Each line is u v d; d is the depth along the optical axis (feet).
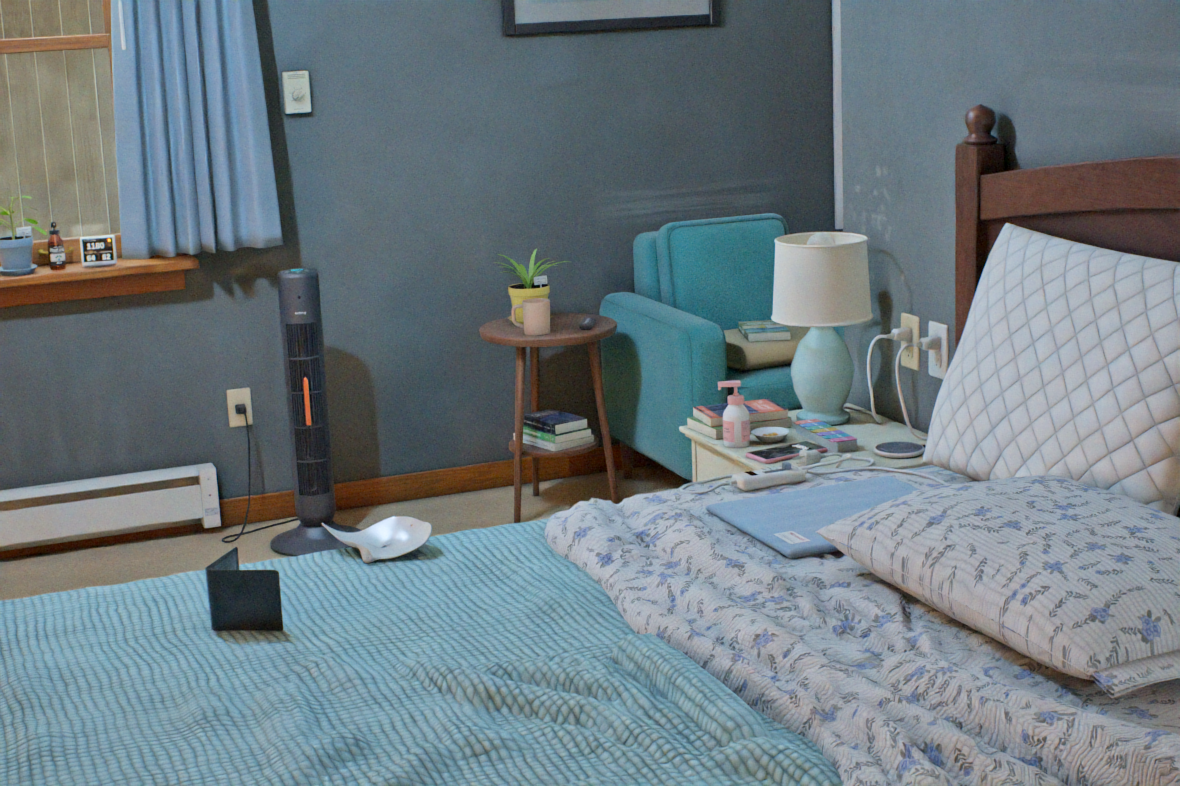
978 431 10.145
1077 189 10.198
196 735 7.562
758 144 19.399
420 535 9.988
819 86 19.533
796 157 19.595
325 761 7.206
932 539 8.275
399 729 7.587
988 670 7.675
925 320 12.325
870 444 12.193
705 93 19.060
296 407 16.900
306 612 9.050
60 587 16.367
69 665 8.441
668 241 18.279
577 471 19.315
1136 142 10.021
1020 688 7.515
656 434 17.725
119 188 16.573
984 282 10.563
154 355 17.472
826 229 19.899
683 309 18.287
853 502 10.015
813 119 19.582
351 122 17.741
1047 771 6.739
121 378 17.398
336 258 17.949
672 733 7.311
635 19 18.538
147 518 17.480
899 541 8.449
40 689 8.127
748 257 18.472
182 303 17.475
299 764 7.165
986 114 11.070
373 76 17.733
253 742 7.503
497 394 18.853
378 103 17.803
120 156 16.509
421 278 18.310
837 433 12.188
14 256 16.501
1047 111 10.753
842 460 11.037
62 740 7.556
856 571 9.008
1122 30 10.014
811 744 7.275
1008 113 11.128
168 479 17.500
